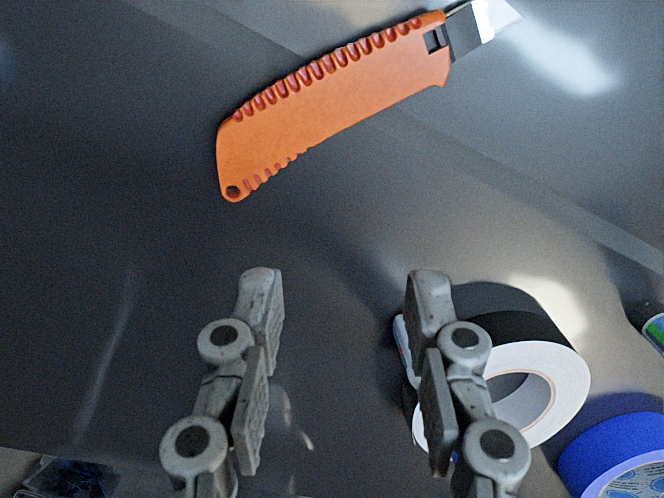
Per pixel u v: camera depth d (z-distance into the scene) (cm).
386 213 27.5
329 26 21.6
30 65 20.8
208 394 12.4
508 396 38.4
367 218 27.5
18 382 30.6
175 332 30.1
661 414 43.1
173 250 26.9
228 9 20.7
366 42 21.1
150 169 24.1
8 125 22.0
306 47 22.0
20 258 25.8
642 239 31.3
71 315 28.3
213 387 12.2
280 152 22.8
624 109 26.0
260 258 28.0
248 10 20.8
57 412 32.5
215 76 22.1
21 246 25.4
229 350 12.9
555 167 27.4
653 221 30.6
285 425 36.6
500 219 28.8
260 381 12.9
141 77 21.7
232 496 11.8
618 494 45.7
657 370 39.6
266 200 26.0
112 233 25.7
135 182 24.4
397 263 29.6
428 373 12.6
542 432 36.6
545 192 28.2
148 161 23.9
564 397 34.5
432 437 12.3
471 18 21.4
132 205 25.0
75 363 30.4
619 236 30.9
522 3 22.2
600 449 41.2
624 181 28.6
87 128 22.6
